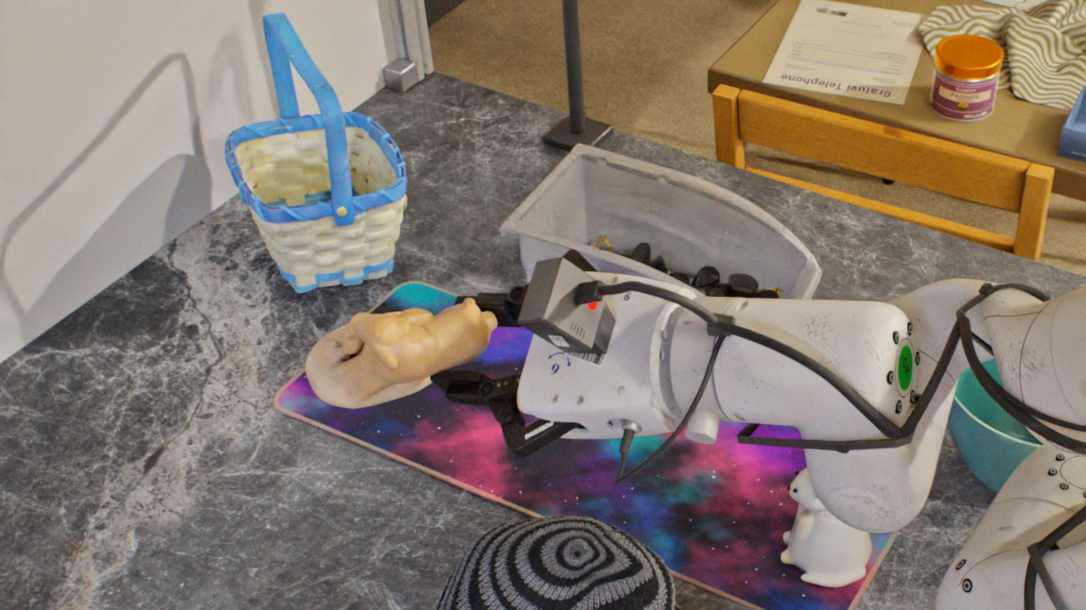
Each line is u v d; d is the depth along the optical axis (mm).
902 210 1752
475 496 1287
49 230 1396
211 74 1518
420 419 1354
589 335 846
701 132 3358
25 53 1309
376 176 1535
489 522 1265
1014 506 867
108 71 1397
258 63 1575
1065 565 777
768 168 3257
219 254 1531
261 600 1196
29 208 1367
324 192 1575
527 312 831
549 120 1743
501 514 1272
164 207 1519
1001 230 3111
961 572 838
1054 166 2040
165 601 1193
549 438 895
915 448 853
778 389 819
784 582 1222
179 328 1442
